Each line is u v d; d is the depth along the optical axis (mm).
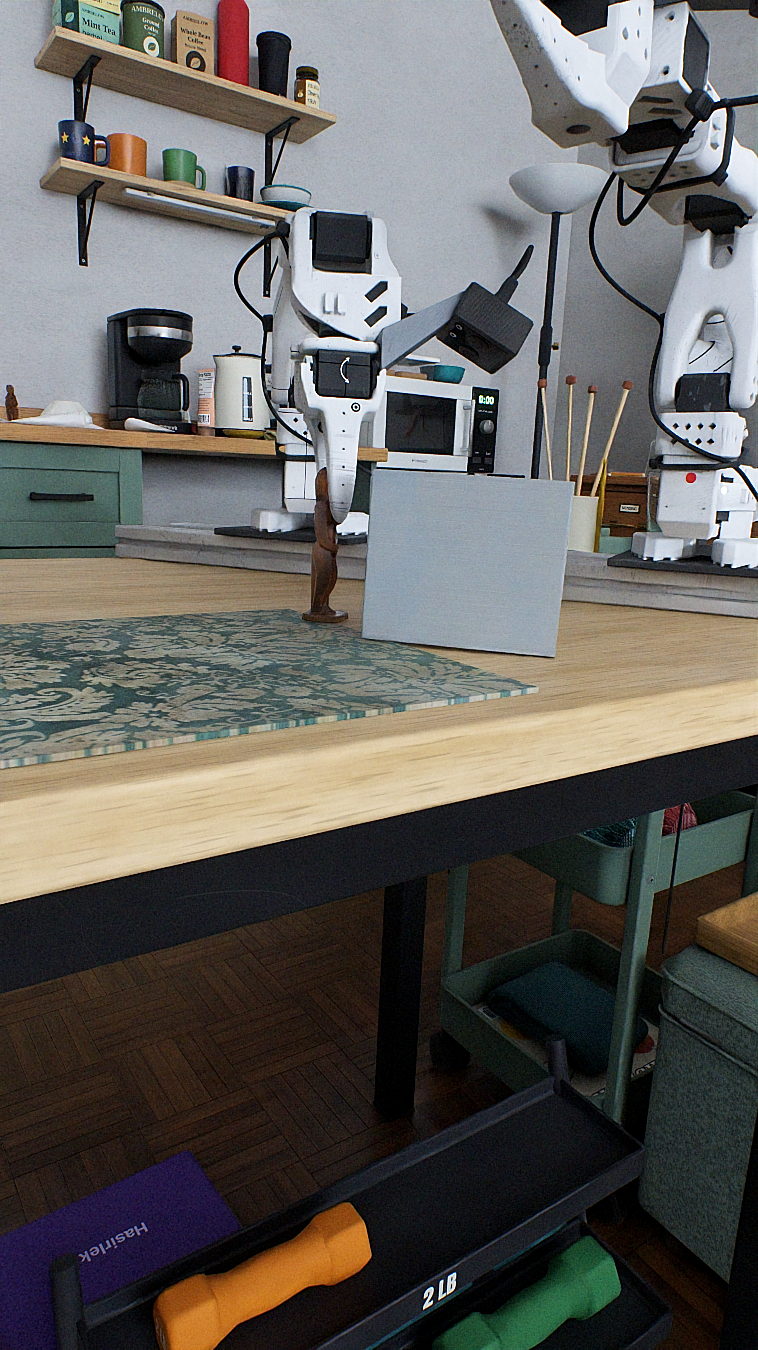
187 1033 1280
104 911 287
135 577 689
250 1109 1133
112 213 2186
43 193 2090
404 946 1068
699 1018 856
